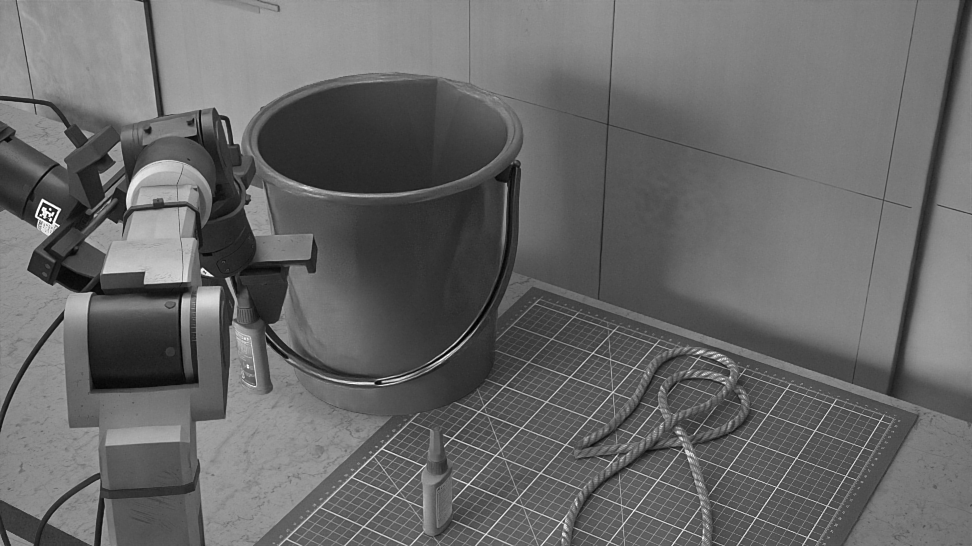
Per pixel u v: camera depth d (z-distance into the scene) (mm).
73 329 865
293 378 1546
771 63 1521
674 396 1519
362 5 1780
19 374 1021
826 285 1609
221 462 1431
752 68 1535
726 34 1534
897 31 1432
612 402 1510
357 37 1807
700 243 1673
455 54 1738
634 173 1678
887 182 1512
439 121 1564
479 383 1529
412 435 1463
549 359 1572
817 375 1555
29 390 1527
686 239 1681
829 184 1550
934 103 1446
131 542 870
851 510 1373
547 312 1648
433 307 1424
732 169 1605
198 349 870
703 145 1611
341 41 1825
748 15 1510
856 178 1529
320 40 1843
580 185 1727
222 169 1092
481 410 1498
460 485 1400
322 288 1416
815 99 1513
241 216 1170
